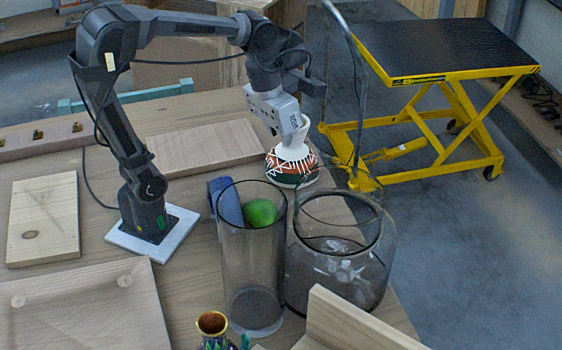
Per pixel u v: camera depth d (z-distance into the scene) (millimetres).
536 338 1799
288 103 975
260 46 921
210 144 1216
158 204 972
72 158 1199
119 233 1016
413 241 2182
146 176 906
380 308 909
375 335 731
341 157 2377
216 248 1008
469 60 2047
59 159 1196
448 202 2361
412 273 2054
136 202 956
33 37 3431
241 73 2339
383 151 2463
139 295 886
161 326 841
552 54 2871
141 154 891
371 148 2644
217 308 904
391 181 2274
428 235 2208
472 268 2070
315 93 999
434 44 2136
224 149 1204
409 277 2039
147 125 1299
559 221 2268
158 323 845
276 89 992
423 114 2646
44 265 956
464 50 2111
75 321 836
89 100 781
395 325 881
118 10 762
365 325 734
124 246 992
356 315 744
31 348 786
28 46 3458
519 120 2529
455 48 2118
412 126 2795
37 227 1005
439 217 2289
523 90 2743
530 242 2172
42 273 941
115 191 1119
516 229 2232
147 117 1325
